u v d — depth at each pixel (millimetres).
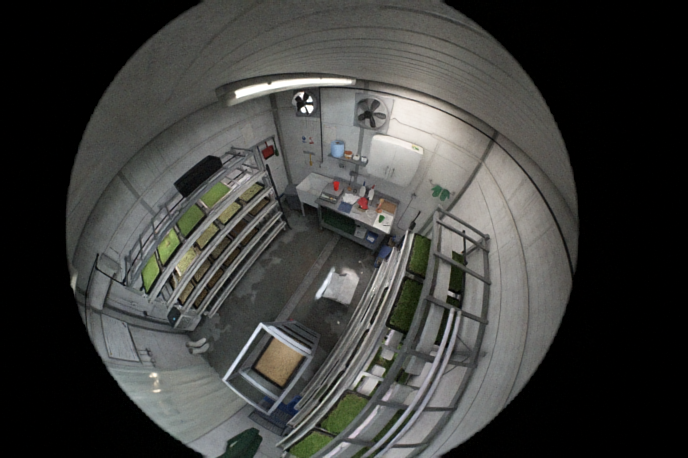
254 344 1776
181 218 1269
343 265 2580
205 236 1514
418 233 1156
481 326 401
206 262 1620
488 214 785
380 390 345
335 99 1466
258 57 119
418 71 164
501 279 446
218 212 1403
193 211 1318
